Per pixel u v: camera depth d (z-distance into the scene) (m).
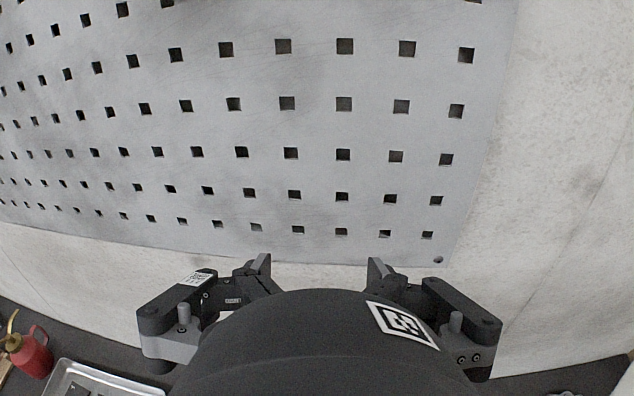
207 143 0.221
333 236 0.268
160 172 0.241
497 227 0.271
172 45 0.177
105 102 0.203
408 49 0.186
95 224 0.294
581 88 0.183
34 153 0.239
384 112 0.197
